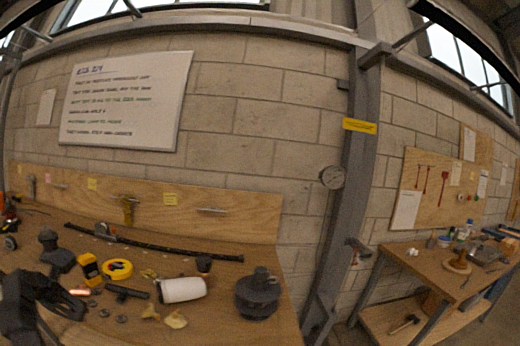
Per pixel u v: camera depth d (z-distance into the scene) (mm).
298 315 1175
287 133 1005
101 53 844
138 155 959
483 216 1250
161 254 766
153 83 898
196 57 914
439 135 1081
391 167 1075
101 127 901
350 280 1162
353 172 943
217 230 1003
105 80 863
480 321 716
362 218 1103
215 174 1004
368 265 1157
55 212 844
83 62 822
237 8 966
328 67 973
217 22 822
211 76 937
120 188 935
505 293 888
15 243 370
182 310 463
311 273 1128
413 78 1015
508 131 1175
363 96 898
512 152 1223
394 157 1073
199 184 1004
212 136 979
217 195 980
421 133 1070
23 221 582
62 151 904
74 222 816
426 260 834
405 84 1016
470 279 551
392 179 1086
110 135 913
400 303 1154
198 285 524
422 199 1105
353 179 948
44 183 876
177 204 970
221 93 953
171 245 868
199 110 956
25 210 697
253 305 460
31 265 356
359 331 1099
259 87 964
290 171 1031
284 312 515
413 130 1063
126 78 877
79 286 379
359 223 1106
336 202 1012
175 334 360
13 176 827
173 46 891
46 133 869
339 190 997
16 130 817
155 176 981
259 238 1026
